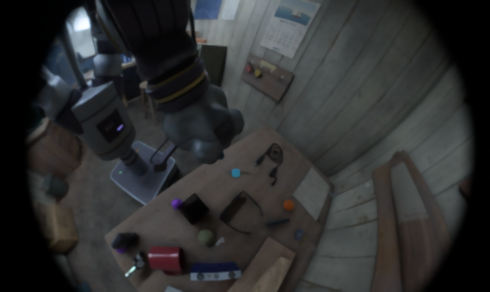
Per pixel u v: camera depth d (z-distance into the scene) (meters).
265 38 0.601
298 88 0.693
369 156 0.503
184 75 0.089
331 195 0.617
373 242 0.176
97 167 0.692
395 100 0.297
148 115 1.485
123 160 0.541
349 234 0.298
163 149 1.277
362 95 0.439
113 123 0.324
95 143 0.258
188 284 0.185
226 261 0.282
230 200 0.433
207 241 0.291
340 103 0.559
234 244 0.331
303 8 0.331
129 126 0.466
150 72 0.068
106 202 0.588
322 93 0.606
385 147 0.390
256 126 1.125
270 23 0.507
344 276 0.161
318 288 0.186
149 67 0.064
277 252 0.334
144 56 0.056
